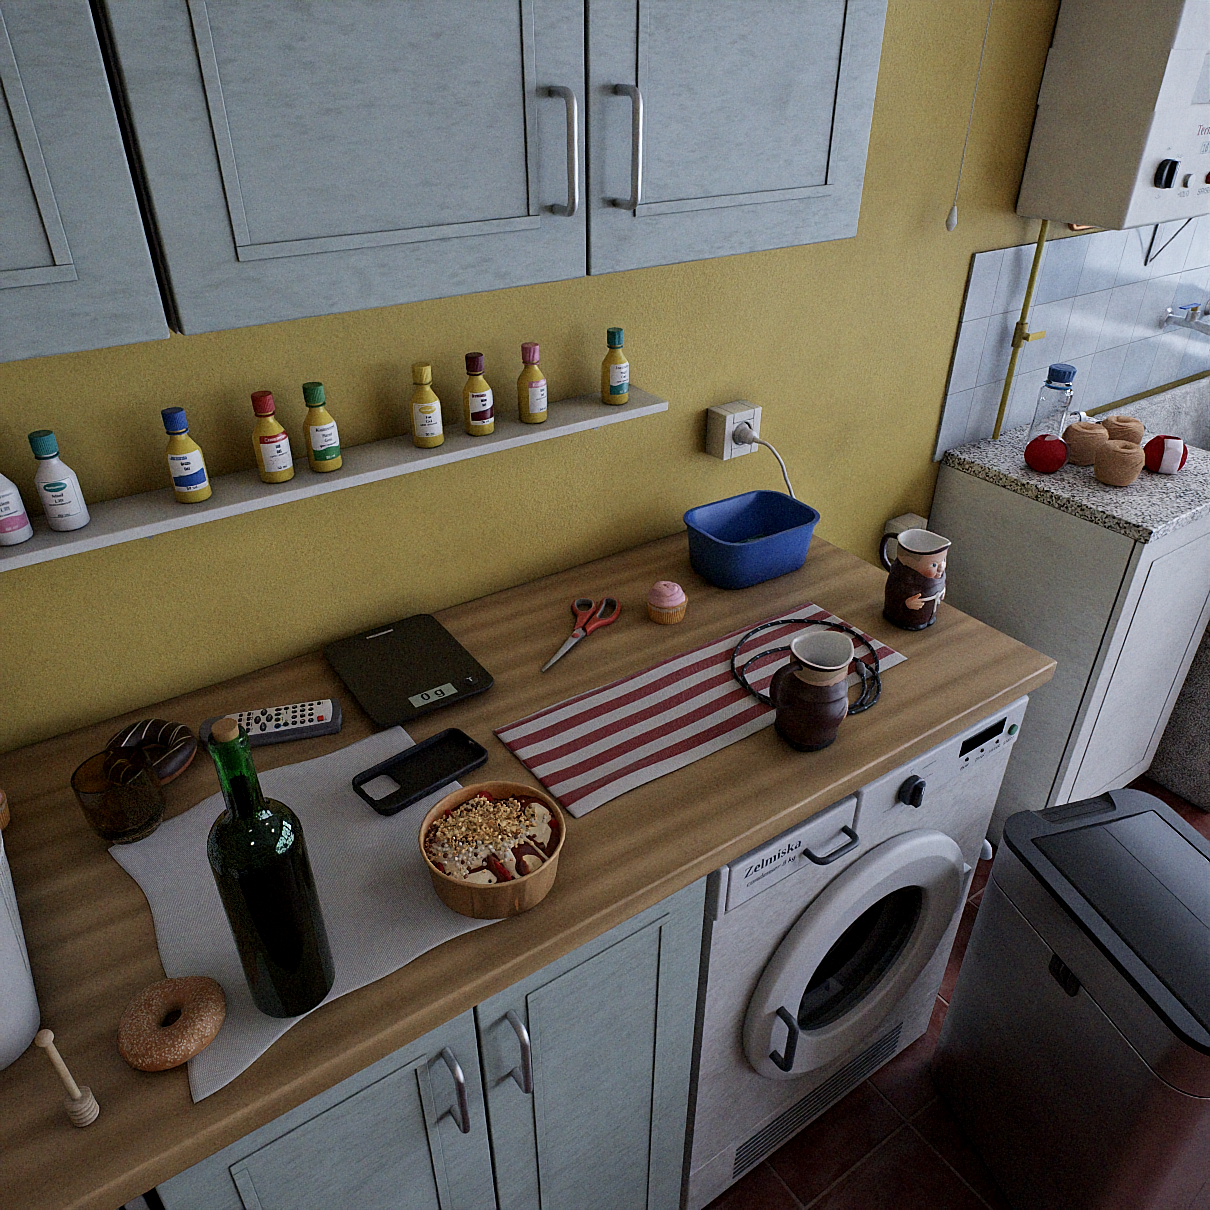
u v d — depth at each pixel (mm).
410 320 1194
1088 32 1588
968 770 1355
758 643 1339
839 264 1589
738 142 980
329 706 1179
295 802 1061
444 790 1078
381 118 769
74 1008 836
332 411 1187
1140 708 2085
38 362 980
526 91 825
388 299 838
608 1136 1195
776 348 1590
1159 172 1616
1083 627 1852
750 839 1032
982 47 1560
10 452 1001
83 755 1131
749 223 1036
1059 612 1887
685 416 1538
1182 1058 1131
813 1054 1408
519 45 807
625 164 916
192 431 1100
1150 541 1694
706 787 1084
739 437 1554
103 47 671
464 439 1243
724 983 1204
